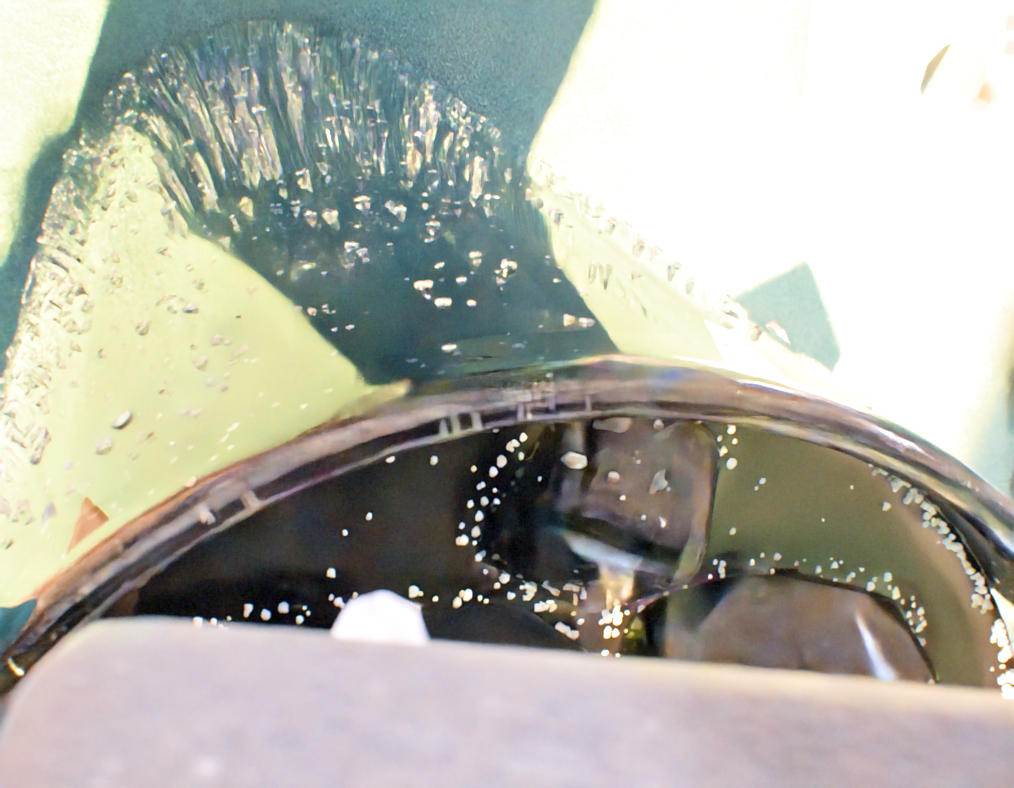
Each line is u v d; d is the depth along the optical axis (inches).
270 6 9.15
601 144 9.91
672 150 10.03
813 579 4.69
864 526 4.69
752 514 4.59
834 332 10.79
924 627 4.88
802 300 10.64
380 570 4.40
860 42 9.85
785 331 10.70
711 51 9.83
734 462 4.49
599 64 9.71
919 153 10.41
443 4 9.36
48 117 9.12
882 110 10.06
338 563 4.36
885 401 11.09
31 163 9.20
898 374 11.03
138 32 9.05
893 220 10.56
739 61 9.90
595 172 9.97
